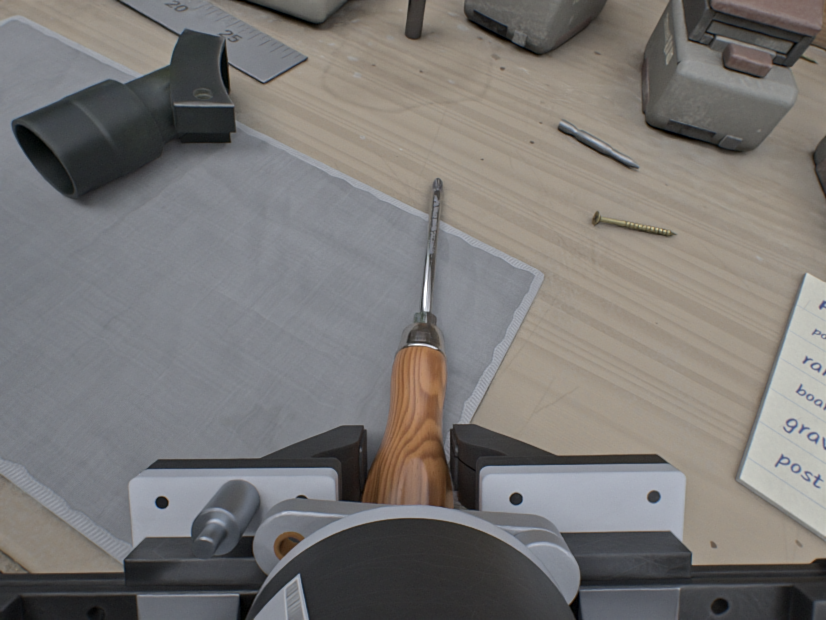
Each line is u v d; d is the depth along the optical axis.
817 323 0.252
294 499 0.087
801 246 0.289
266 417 0.189
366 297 0.226
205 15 0.335
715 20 0.298
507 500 0.101
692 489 0.197
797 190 0.320
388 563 0.063
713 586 0.093
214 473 0.102
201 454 0.179
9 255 0.214
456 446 0.158
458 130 0.307
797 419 0.219
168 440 0.180
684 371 0.228
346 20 0.364
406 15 0.380
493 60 0.359
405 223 0.255
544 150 0.307
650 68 0.356
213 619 0.086
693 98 0.307
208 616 0.087
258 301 0.218
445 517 0.075
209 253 0.228
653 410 0.215
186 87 0.239
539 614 0.060
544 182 0.290
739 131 0.316
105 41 0.312
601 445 0.203
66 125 0.207
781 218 0.301
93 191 0.239
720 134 0.321
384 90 0.320
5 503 0.163
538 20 0.346
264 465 0.106
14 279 0.208
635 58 0.390
